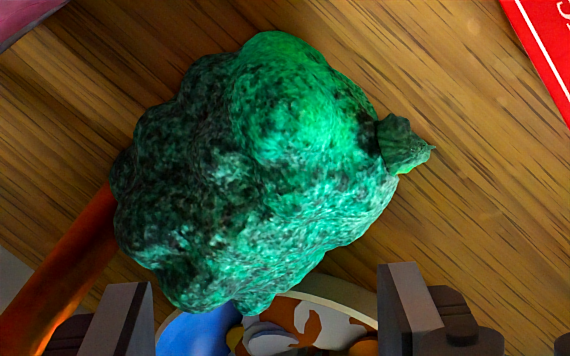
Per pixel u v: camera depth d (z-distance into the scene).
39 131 0.360
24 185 0.376
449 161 0.336
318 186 0.282
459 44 0.311
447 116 0.327
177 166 0.297
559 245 0.348
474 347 0.151
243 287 0.306
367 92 0.327
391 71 0.321
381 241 0.361
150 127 0.299
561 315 0.365
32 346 0.294
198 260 0.293
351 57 0.321
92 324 0.163
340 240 0.307
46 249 0.392
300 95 0.278
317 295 0.338
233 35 0.324
